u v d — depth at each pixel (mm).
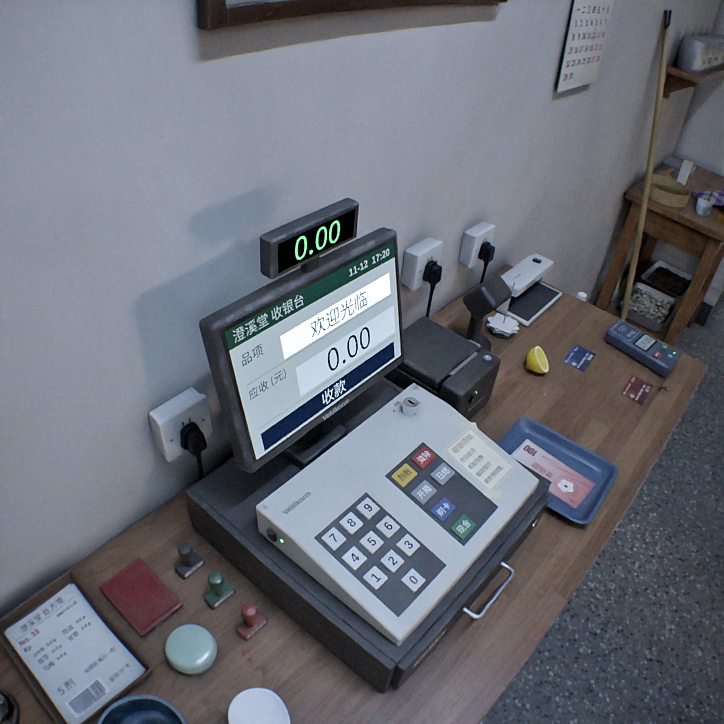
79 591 824
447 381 1075
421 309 1377
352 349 856
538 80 1266
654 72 1915
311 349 790
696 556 1975
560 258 2033
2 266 560
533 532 987
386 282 867
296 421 812
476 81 1077
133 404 815
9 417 653
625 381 1303
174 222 718
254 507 864
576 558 950
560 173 1647
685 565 1945
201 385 912
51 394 691
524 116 1300
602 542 976
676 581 1895
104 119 570
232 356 688
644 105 1995
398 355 951
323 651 806
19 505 724
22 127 503
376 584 742
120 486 872
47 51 481
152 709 683
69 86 519
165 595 833
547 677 1631
